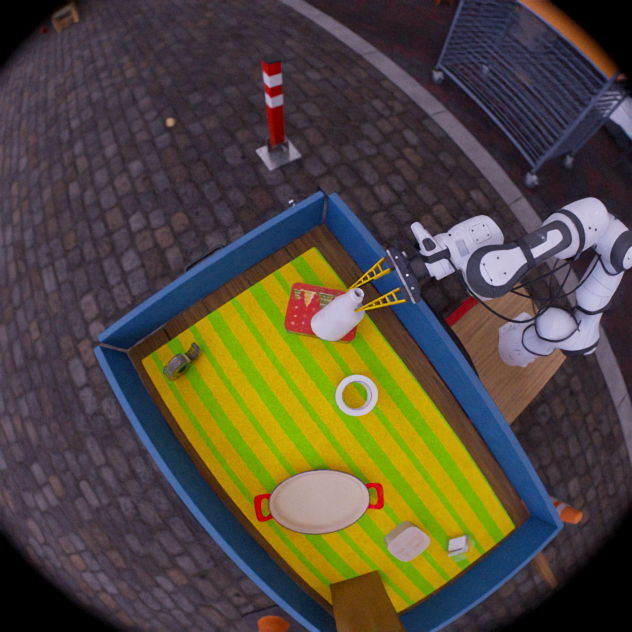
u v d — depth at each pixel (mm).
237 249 891
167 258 1714
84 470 1405
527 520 835
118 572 1242
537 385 1099
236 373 965
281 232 969
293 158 1870
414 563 813
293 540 837
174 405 934
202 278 906
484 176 1905
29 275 1675
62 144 1943
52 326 1601
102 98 2063
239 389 953
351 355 985
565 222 561
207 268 875
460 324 1155
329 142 1922
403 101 2044
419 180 1870
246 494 874
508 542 800
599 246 609
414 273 714
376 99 2037
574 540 1290
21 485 1324
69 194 1822
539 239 554
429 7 2540
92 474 1400
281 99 1439
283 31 2262
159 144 1907
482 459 909
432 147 1939
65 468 1393
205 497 794
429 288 1703
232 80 2073
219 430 921
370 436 927
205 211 1780
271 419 934
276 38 2232
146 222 1766
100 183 1833
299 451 912
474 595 654
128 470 1423
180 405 935
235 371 966
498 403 1083
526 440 1496
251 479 886
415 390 962
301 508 861
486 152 1955
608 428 1492
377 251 889
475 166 1920
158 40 2266
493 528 838
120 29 2393
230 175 1845
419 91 2081
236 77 2077
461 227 674
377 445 920
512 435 768
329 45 2207
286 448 914
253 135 1926
